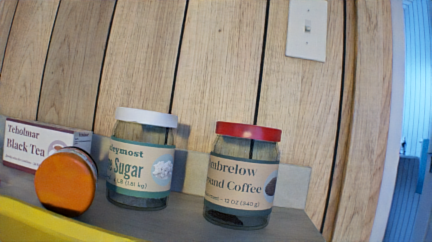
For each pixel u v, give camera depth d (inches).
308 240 12.39
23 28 22.67
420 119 82.60
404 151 87.29
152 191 13.94
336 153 19.18
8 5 23.18
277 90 19.85
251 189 13.05
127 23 21.37
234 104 20.10
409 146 88.23
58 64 21.89
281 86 19.84
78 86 21.53
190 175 19.51
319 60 19.33
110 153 14.39
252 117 19.92
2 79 22.63
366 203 18.02
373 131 18.28
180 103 20.52
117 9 21.56
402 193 87.34
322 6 19.48
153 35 21.06
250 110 19.96
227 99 20.18
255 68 20.09
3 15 23.18
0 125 21.66
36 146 16.06
